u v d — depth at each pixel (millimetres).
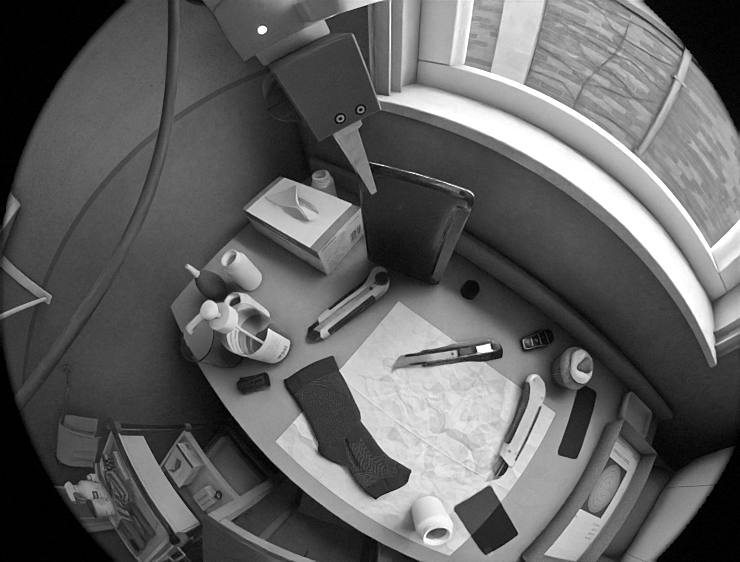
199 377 620
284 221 367
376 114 306
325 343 349
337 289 391
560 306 321
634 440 200
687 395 133
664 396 200
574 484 208
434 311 372
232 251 333
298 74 82
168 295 398
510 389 308
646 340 213
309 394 300
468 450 269
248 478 710
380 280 367
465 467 257
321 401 296
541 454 252
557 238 266
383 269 387
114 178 165
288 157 492
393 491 244
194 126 252
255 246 437
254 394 307
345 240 392
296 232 355
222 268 414
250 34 58
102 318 231
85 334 186
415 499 236
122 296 274
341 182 491
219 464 721
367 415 299
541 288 334
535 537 167
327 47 73
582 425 262
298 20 61
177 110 201
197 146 285
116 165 156
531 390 281
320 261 362
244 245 440
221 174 372
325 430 276
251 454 767
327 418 284
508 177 257
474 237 379
